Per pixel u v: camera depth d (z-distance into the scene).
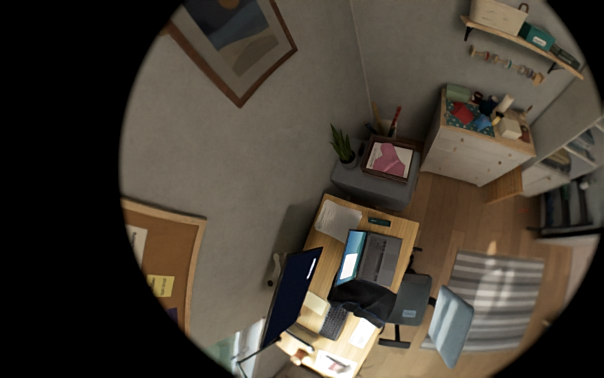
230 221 0.390
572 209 0.649
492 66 0.686
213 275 0.296
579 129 0.338
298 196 0.787
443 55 0.805
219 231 0.344
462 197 1.490
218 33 0.185
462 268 1.162
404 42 0.829
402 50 0.895
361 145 1.148
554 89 0.485
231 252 0.389
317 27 0.510
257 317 0.483
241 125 0.379
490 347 0.584
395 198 0.949
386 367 0.746
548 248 0.902
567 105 0.418
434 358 0.715
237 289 0.393
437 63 0.885
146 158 0.119
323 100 0.780
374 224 0.863
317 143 0.849
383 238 0.809
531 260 0.935
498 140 0.781
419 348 0.823
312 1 0.400
